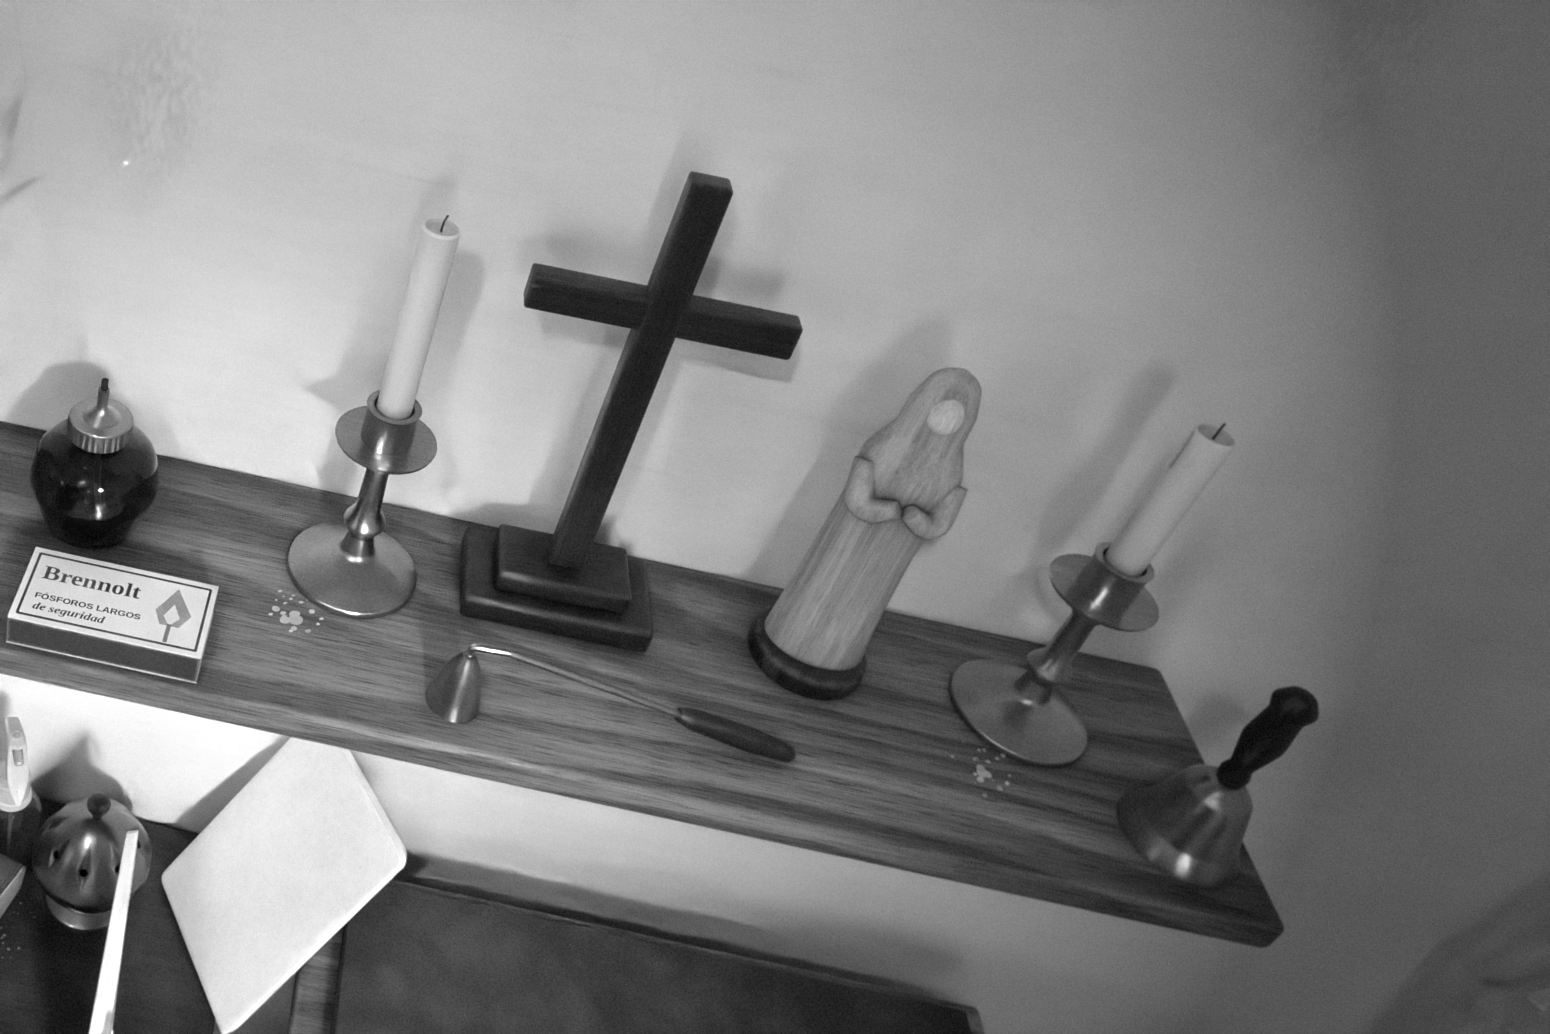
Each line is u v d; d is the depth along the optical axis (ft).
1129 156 2.489
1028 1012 3.932
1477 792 3.235
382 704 2.703
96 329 3.014
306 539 2.992
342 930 3.557
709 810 2.645
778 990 3.522
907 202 2.595
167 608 2.714
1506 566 2.873
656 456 3.005
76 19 2.611
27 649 2.672
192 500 3.075
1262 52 2.356
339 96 2.628
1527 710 3.079
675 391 2.903
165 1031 3.482
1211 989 3.767
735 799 2.656
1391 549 2.887
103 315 2.990
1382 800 3.290
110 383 3.093
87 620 2.657
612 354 2.873
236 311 2.938
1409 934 3.539
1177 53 2.375
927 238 2.631
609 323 2.572
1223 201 2.513
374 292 2.865
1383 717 3.146
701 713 2.702
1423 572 2.909
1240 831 2.637
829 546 2.776
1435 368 2.643
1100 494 2.907
